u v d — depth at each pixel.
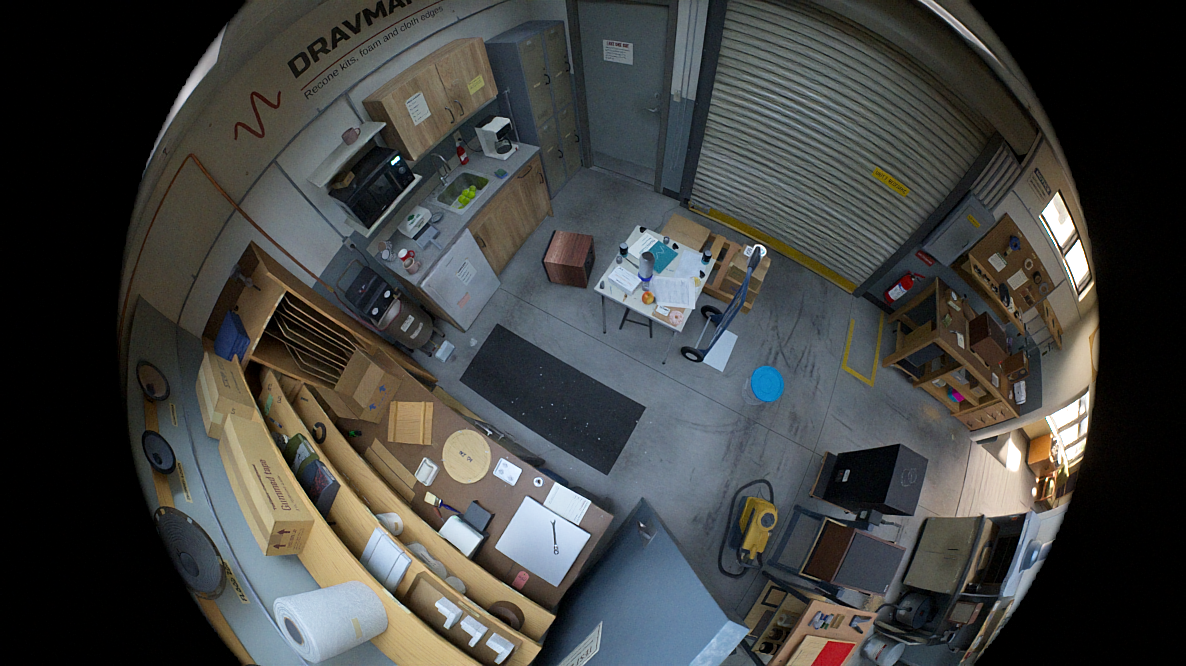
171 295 0.565
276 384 1.047
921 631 1.119
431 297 2.182
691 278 2.050
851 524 1.648
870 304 2.779
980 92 0.507
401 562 0.774
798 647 1.082
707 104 2.082
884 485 1.408
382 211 1.649
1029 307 1.158
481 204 2.197
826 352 2.616
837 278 2.814
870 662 1.319
